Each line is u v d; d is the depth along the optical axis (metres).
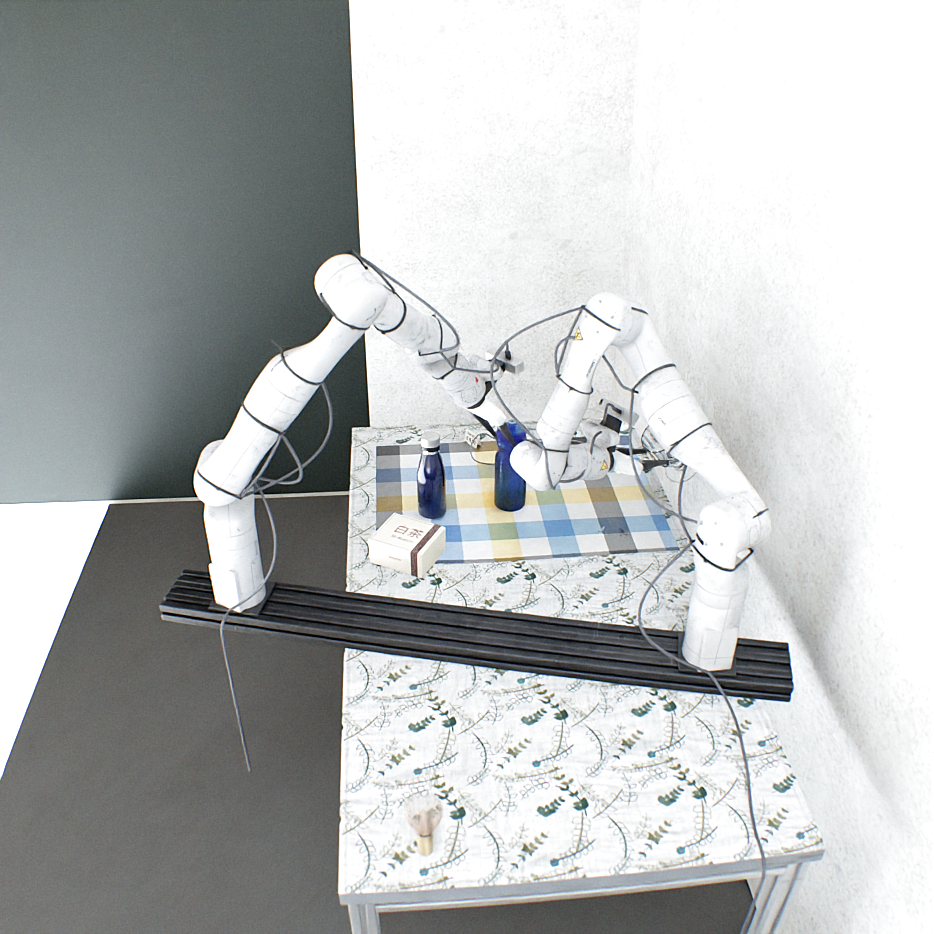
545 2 2.690
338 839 2.227
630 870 1.335
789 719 1.853
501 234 3.063
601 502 2.175
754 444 2.019
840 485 1.607
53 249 2.968
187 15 2.631
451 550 2.019
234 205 2.947
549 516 2.128
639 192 2.875
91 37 2.635
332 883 2.117
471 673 1.700
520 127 2.884
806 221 1.688
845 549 1.594
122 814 2.270
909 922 1.341
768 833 1.382
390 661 1.727
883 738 1.455
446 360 1.765
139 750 2.458
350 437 3.421
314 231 3.014
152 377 3.237
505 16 2.704
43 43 2.628
